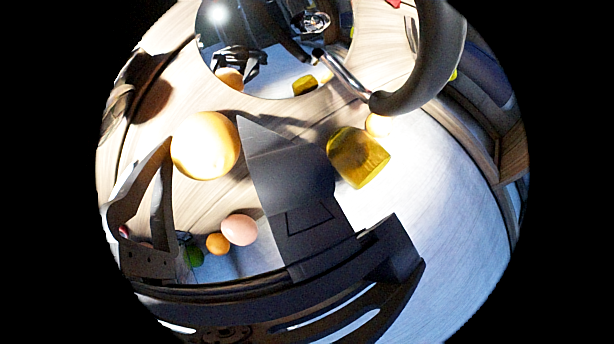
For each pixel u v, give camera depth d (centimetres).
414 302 11.9
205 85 5.6
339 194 27.0
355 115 18.6
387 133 18.9
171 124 5.4
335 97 13.7
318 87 11.0
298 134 15.8
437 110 23.5
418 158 24.9
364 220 23.5
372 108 7.7
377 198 24.5
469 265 9.2
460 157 20.8
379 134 19.4
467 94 19.9
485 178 15.0
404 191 23.4
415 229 19.6
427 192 21.5
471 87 16.1
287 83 8.5
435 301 9.4
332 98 13.6
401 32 8.0
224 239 19.3
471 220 14.1
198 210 13.4
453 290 8.3
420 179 23.1
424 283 13.5
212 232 19.6
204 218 15.3
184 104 5.4
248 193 18.0
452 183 19.8
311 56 7.1
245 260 25.3
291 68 7.4
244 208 20.4
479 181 16.0
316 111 13.9
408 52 11.7
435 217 18.9
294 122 13.5
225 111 8.1
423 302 10.9
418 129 27.6
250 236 17.8
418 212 20.7
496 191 10.3
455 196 18.4
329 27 5.4
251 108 9.4
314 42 6.1
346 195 26.5
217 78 5.8
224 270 24.9
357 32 7.1
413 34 7.3
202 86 5.5
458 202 17.6
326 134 18.4
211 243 16.9
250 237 17.8
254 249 26.2
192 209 12.5
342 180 28.0
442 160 22.6
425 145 25.5
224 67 5.2
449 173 20.9
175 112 5.2
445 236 16.2
